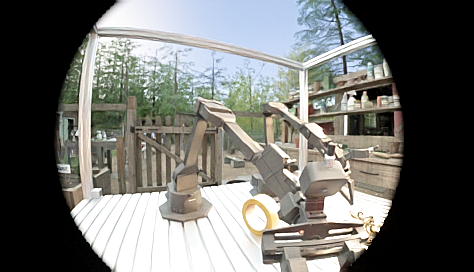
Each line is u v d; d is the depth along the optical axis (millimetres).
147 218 511
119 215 511
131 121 1867
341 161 447
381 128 4362
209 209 589
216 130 2240
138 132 1901
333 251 181
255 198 450
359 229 181
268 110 701
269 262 184
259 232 432
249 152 342
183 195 545
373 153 901
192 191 573
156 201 653
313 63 969
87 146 607
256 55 903
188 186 596
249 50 885
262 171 320
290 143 2343
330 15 9823
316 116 1798
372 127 4406
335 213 542
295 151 1556
